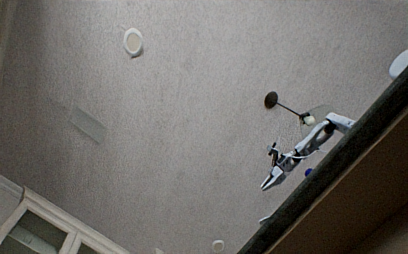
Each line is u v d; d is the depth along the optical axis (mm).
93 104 2063
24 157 2309
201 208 2498
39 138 2218
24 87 2021
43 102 2071
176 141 2185
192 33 1805
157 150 2230
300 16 1735
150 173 2338
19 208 1999
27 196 2127
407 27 1742
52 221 2127
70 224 2239
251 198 2423
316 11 1718
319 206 610
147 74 1942
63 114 2111
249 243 703
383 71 1874
